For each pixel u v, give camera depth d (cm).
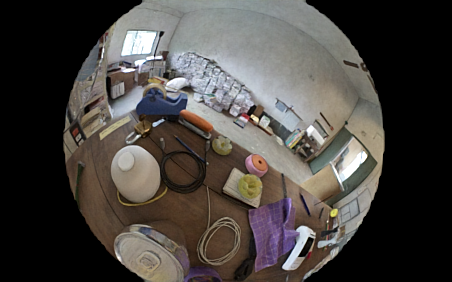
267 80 206.6
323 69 97.7
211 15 109.9
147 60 168.7
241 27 129.6
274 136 261.7
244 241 11.4
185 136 26.7
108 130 13.1
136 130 18.0
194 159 22.7
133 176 9.0
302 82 160.5
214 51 208.2
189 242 8.8
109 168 9.0
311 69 123.3
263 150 179.9
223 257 7.6
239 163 27.7
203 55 226.4
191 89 273.8
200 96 205.8
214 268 5.0
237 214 16.3
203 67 219.8
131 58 126.3
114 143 13.1
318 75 119.5
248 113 283.1
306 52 100.1
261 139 209.4
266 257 7.6
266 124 243.3
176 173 18.1
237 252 9.1
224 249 9.3
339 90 92.0
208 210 15.2
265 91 226.1
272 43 134.4
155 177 13.3
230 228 13.4
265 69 191.3
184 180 17.8
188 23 142.2
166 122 27.2
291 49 120.1
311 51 87.7
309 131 200.9
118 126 16.3
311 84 147.8
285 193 25.2
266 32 116.6
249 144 174.2
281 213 17.3
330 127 164.6
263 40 138.8
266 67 186.7
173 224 8.6
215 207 16.1
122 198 7.8
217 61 226.7
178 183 16.8
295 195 25.8
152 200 11.5
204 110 199.1
